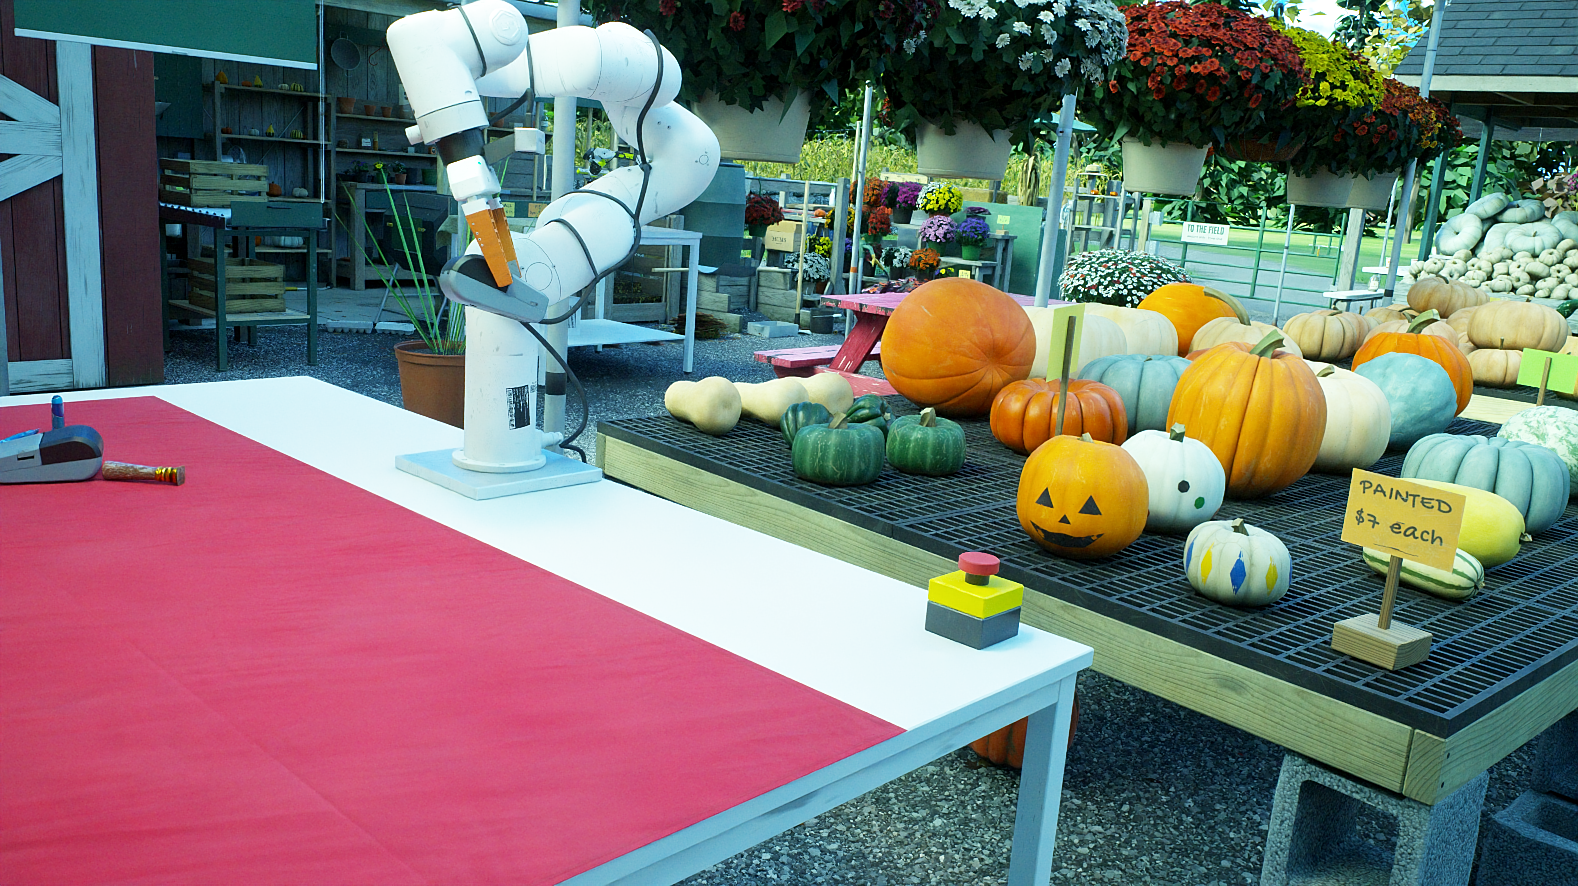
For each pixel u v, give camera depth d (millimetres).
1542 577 2128
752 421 2930
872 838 2510
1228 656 1700
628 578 1346
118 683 1002
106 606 1157
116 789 843
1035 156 17035
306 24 5361
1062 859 2485
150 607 1163
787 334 9861
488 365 1652
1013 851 1289
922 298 3091
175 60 9652
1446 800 1553
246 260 7301
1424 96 5969
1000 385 3059
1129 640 1813
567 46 1543
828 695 1082
